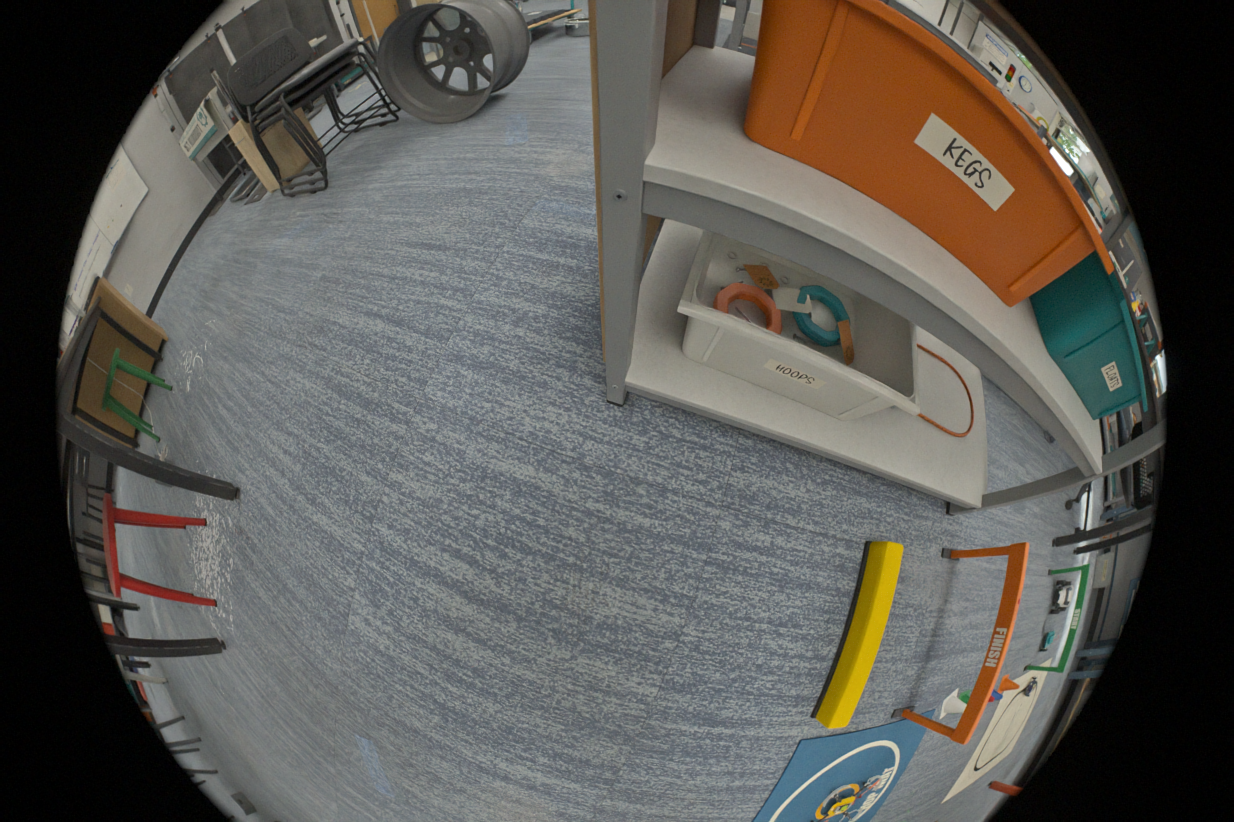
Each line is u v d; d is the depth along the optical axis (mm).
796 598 512
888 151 139
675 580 532
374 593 508
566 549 549
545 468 591
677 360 523
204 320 759
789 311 552
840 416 473
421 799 336
